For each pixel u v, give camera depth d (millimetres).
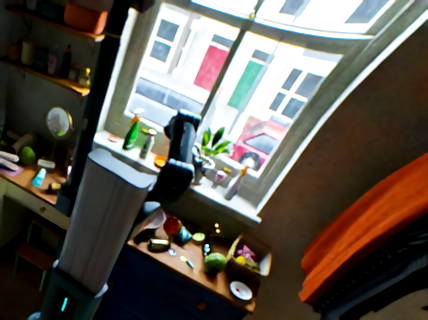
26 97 2108
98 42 1710
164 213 1997
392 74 1296
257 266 1734
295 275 1877
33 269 2541
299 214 1688
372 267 1201
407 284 1193
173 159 1157
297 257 1816
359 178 1472
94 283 1247
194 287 1718
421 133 1344
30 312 2283
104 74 893
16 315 2245
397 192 1209
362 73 1377
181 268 1710
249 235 1890
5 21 1805
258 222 1787
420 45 1260
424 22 1243
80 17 1560
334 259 1371
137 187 942
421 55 1267
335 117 1398
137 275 1862
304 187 1606
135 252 1786
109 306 2123
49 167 2017
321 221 1649
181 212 2021
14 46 1819
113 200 1010
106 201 1027
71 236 1197
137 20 1668
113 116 2033
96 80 910
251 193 1880
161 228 1896
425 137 1347
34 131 2221
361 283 1270
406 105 1320
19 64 1844
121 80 1889
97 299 1296
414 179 1190
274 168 1745
